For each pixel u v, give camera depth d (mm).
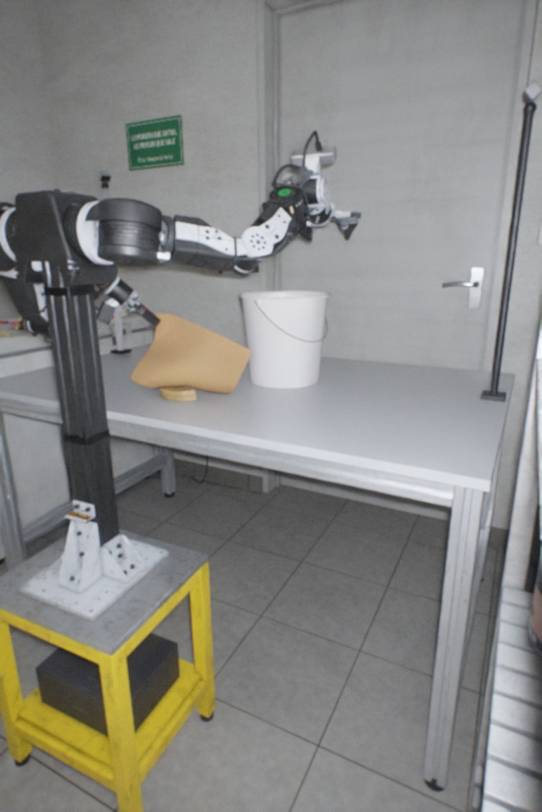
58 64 2353
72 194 844
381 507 2298
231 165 2082
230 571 1843
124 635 894
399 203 1918
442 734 1046
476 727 1227
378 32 1801
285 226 918
